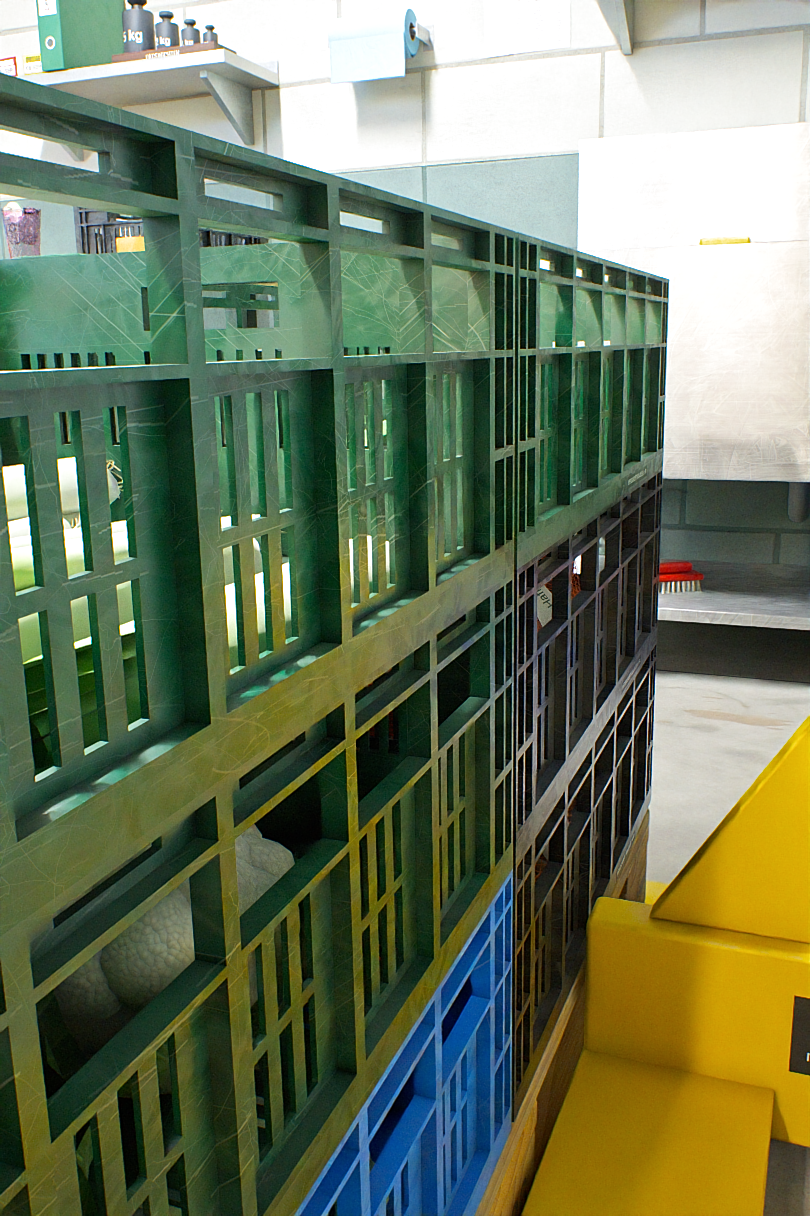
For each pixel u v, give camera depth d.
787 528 2.668
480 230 0.583
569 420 0.793
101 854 0.303
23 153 3.207
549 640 0.777
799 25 2.420
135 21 2.769
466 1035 0.659
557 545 0.780
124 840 0.313
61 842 0.286
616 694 1.045
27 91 0.256
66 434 0.794
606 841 1.076
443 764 0.605
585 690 0.942
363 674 0.467
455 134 2.743
